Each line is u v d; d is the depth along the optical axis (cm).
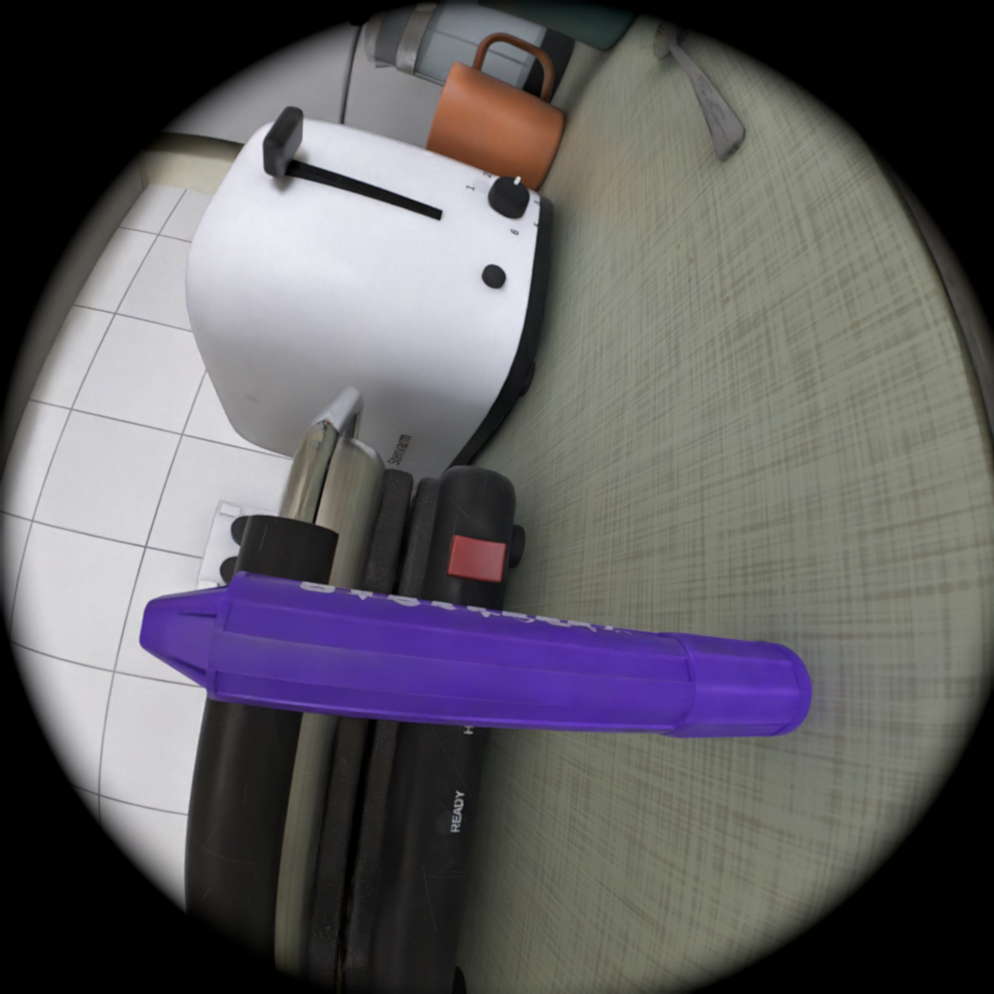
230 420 33.3
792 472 8.8
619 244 18.5
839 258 8.4
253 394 27.8
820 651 7.4
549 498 19.8
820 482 8.1
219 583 49.4
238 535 48.7
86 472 49.3
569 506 17.8
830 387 8.3
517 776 16.9
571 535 17.2
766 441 9.6
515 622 6.0
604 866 11.1
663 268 14.9
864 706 6.5
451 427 28.8
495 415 27.0
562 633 6.2
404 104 56.2
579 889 11.8
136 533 50.3
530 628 6.0
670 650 6.7
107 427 51.3
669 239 14.8
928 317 6.5
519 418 26.3
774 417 9.5
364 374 24.5
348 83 53.8
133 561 49.5
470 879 18.7
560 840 13.3
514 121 29.9
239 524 49.0
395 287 21.6
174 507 52.7
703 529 10.8
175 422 54.8
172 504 52.7
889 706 6.1
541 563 19.2
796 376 9.1
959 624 5.4
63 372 50.1
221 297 20.5
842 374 8.0
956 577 5.6
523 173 32.7
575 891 11.9
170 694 47.9
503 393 25.4
